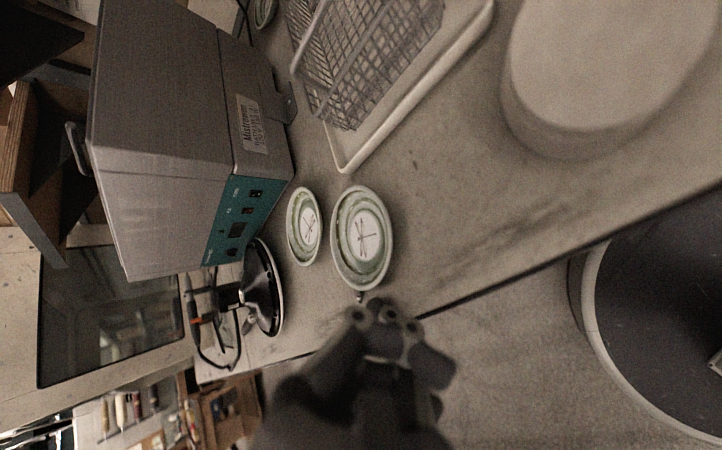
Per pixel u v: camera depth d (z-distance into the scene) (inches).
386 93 8.52
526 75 4.39
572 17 3.78
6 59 11.59
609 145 4.17
